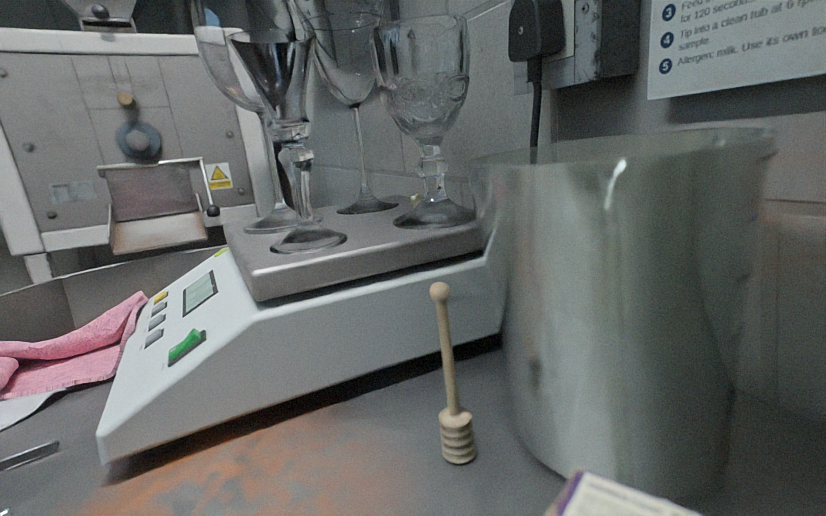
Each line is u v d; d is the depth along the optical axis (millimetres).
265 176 1464
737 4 324
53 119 1266
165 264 1270
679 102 387
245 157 1440
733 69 331
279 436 356
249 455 341
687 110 383
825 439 310
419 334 405
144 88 1324
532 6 405
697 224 225
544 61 441
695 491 268
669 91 370
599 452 267
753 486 277
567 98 488
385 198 647
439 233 407
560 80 429
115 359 512
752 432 317
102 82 1290
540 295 254
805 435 313
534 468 297
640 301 234
